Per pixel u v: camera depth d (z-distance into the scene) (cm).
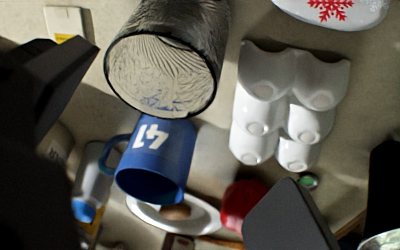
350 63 29.9
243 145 38.2
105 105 42.9
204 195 55.3
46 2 31.7
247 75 30.6
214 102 38.6
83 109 44.5
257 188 45.3
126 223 72.7
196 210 58.6
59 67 5.4
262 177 48.1
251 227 9.7
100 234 77.4
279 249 8.1
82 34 33.9
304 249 7.3
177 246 66.2
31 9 32.7
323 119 33.2
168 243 67.4
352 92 33.1
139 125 39.9
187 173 38.5
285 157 38.1
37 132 5.6
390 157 35.2
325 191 47.8
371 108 34.0
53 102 5.4
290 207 8.7
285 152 38.0
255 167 46.6
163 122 39.0
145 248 83.8
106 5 31.2
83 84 40.7
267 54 29.9
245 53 30.9
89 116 45.5
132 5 30.7
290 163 38.1
